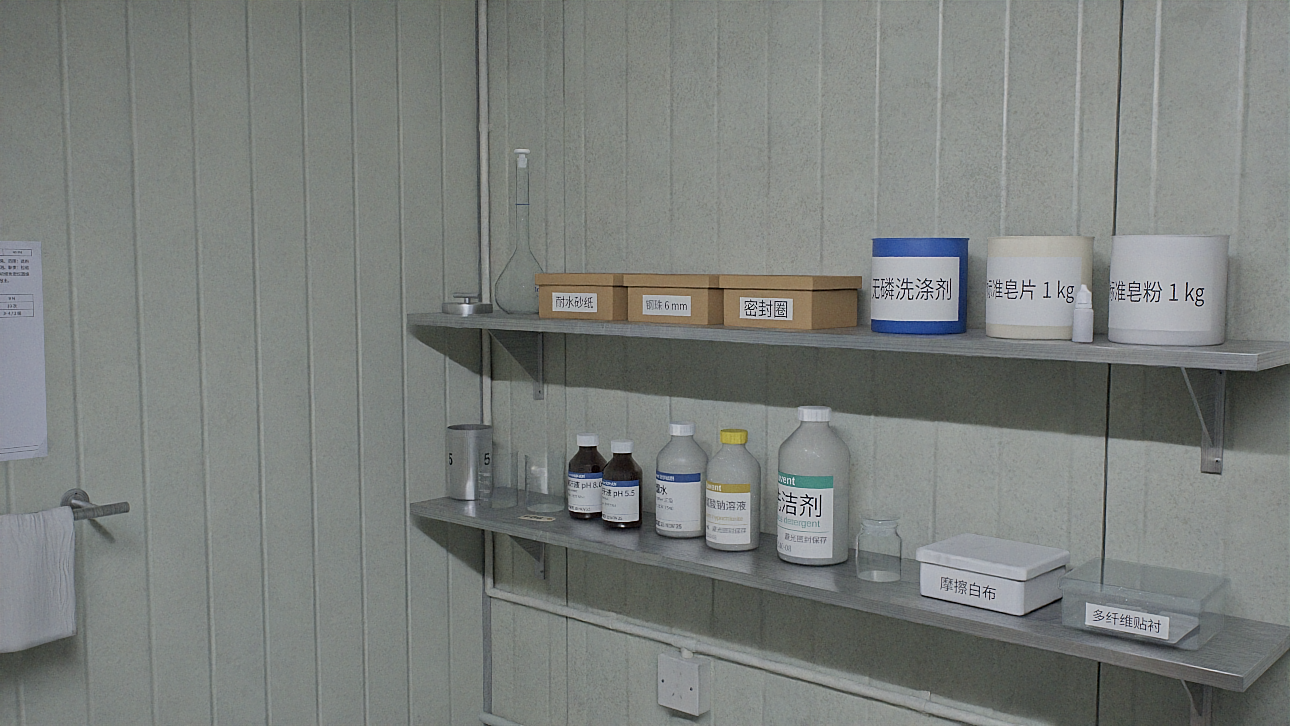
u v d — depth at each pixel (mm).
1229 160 1425
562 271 2148
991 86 1609
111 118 1737
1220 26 1422
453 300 2234
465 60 2222
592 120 2077
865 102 1733
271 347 1954
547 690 2247
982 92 1618
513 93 2198
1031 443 1606
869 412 1763
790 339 1579
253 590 1955
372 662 2143
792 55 1807
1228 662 1287
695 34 1922
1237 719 1462
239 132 1889
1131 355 1297
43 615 1591
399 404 2154
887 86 1708
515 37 2185
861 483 1780
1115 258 1369
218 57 1856
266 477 1961
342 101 2028
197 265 1850
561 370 2166
